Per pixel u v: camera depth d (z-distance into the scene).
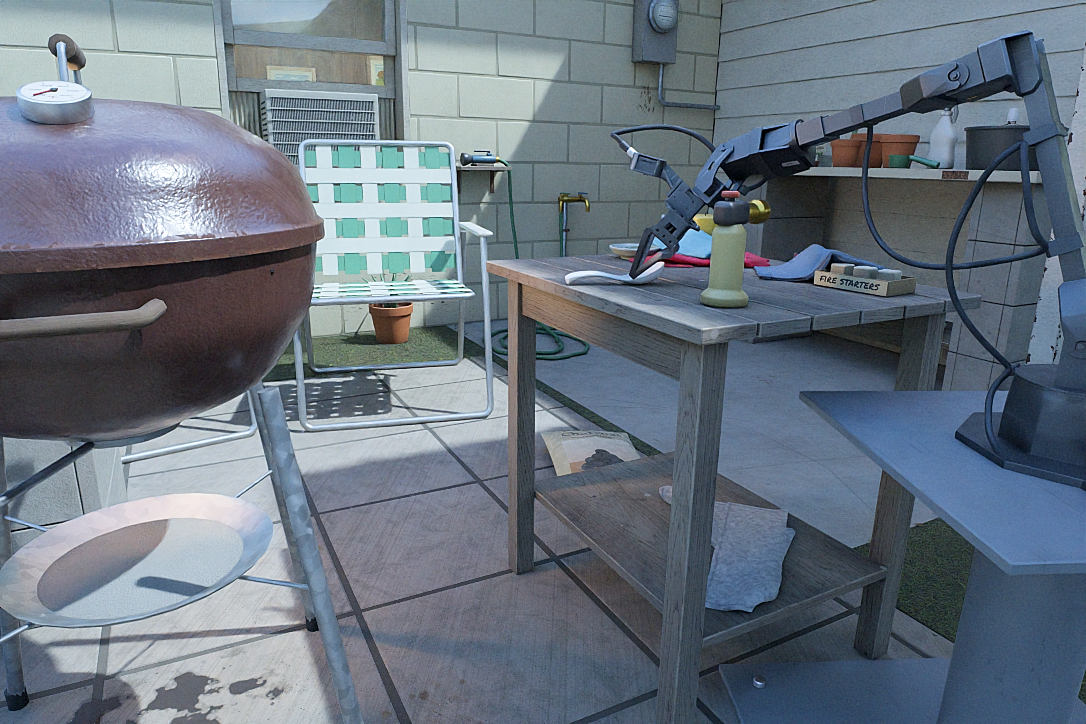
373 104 3.039
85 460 1.174
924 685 1.076
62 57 0.647
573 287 1.004
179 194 0.597
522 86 3.420
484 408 2.342
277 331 0.728
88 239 0.550
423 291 2.172
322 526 1.570
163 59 2.708
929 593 1.339
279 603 1.287
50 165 0.544
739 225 0.861
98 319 0.523
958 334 2.356
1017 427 0.736
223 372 0.689
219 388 0.702
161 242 0.578
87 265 0.549
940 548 1.501
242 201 0.647
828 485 1.799
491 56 3.314
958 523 0.598
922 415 0.855
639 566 1.106
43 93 0.571
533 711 1.041
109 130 0.588
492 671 1.123
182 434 2.079
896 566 1.115
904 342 1.037
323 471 1.846
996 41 0.687
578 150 3.648
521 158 3.510
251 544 0.890
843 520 1.619
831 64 3.255
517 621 1.249
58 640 1.171
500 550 1.482
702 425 0.837
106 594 0.780
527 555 1.391
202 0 2.720
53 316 0.514
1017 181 2.052
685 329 0.785
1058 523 0.592
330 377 2.658
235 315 0.658
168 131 0.624
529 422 1.317
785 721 1.005
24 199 0.533
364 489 1.749
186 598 0.785
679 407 0.860
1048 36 2.430
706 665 1.142
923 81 0.741
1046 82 0.696
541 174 3.583
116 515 0.946
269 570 1.391
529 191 3.575
